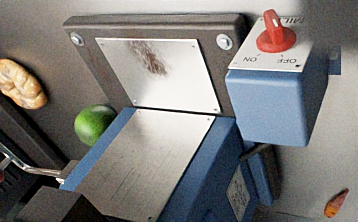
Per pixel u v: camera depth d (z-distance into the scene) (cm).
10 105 63.6
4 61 53.9
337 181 52.1
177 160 39.5
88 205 30.9
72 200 29.7
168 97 44.0
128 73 42.9
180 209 35.2
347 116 41.8
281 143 33.6
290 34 30.0
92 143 50.9
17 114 65.0
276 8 34.1
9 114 63.6
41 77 56.1
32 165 75.9
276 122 31.6
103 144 44.0
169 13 38.6
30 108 60.4
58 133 69.0
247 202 49.6
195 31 35.2
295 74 28.0
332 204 55.4
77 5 42.0
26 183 75.2
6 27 49.4
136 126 44.8
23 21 47.3
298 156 50.6
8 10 46.5
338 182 52.2
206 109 43.4
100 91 53.9
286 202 61.4
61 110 61.9
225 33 34.2
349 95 39.3
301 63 28.5
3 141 69.5
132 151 41.8
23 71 54.1
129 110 47.8
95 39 40.6
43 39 48.8
